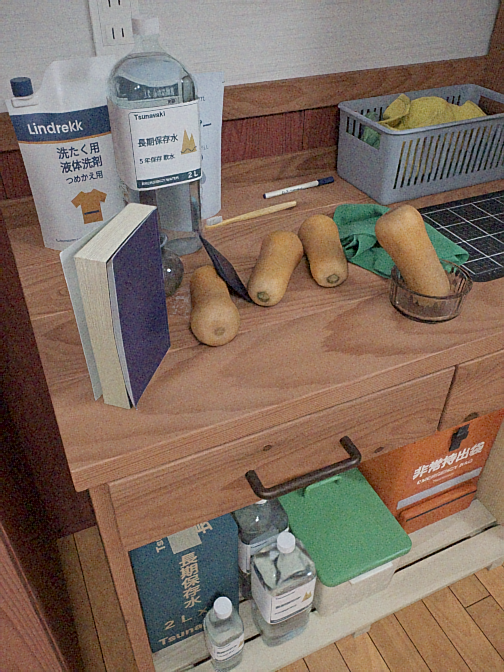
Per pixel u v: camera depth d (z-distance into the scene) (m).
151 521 0.627
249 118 0.976
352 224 0.895
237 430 0.600
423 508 1.287
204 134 0.857
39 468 1.238
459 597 1.286
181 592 1.044
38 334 0.695
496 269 0.814
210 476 0.625
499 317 0.728
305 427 0.646
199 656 1.135
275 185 1.039
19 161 0.862
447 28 1.044
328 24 0.947
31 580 0.754
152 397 0.612
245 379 0.635
